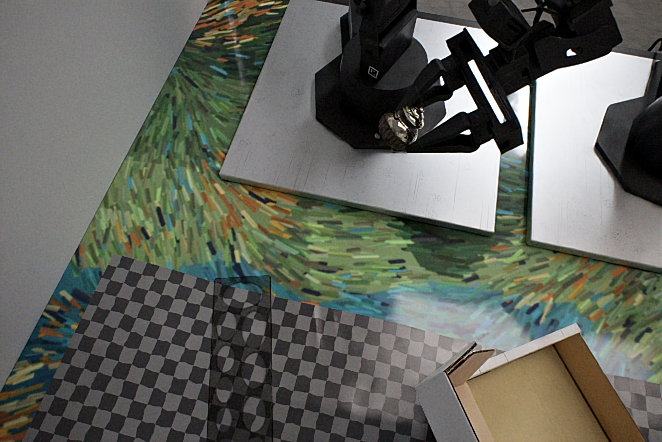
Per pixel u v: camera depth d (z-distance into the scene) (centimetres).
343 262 61.6
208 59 78.0
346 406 53.2
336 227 64.0
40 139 51.1
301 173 66.0
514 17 38.8
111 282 59.7
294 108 71.4
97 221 63.8
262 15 83.2
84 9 53.5
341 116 69.7
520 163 69.4
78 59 54.3
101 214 64.3
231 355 55.8
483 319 58.4
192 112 72.8
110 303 58.4
